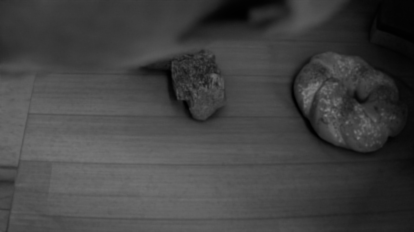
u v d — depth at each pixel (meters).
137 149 0.321
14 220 0.287
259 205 0.288
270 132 0.326
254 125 0.330
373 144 0.295
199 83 0.320
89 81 0.364
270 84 0.356
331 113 0.305
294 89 0.341
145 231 0.280
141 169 0.310
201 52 0.346
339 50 0.378
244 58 0.375
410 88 0.346
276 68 0.367
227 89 0.354
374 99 0.312
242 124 0.331
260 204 0.288
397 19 0.364
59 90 0.359
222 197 0.293
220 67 0.369
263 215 0.283
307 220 0.278
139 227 0.282
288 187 0.295
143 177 0.306
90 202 0.295
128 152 0.319
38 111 0.345
